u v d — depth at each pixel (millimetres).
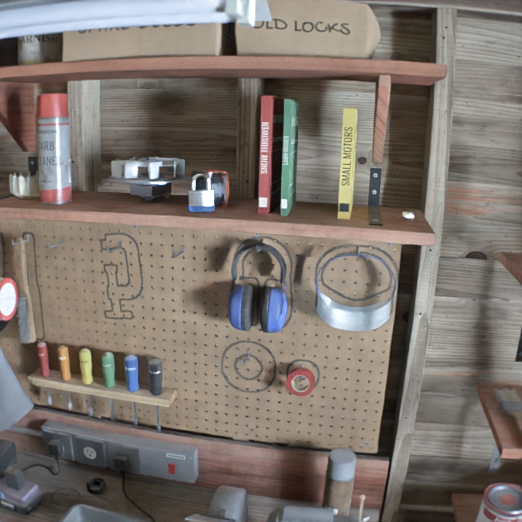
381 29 1090
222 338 1218
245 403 1253
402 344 1270
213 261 1173
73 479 1336
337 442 1236
